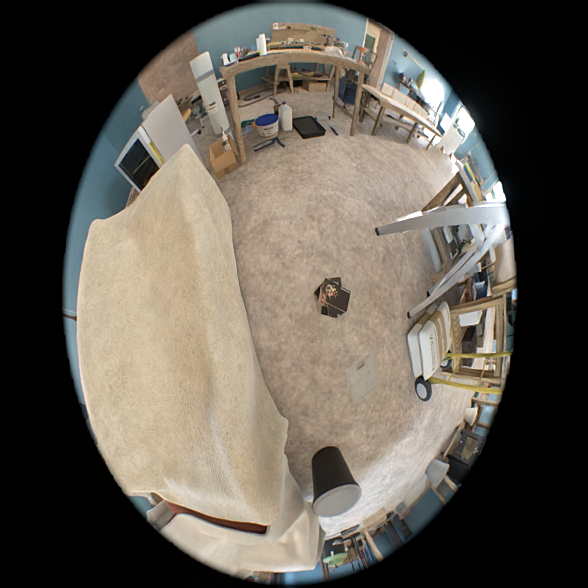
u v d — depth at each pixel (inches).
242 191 40.82
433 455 20.75
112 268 11.13
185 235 18.68
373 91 27.72
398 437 26.87
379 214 38.38
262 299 35.29
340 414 30.17
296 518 11.56
